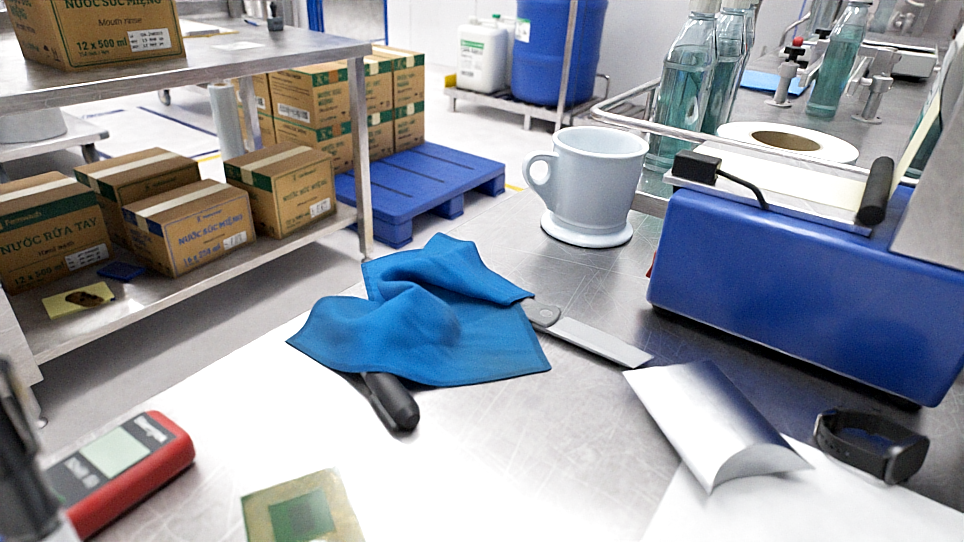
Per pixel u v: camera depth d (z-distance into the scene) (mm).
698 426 307
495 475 300
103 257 1688
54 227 1552
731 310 395
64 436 1376
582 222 523
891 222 368
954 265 314
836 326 359
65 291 1556
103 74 1234
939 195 306
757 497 296
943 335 326
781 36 3417
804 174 420
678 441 306
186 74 1327
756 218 364
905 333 338
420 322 368
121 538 259
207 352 1670
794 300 368
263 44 1632
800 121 965
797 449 326
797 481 306
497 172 2700
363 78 1821
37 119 2513
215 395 339
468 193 2793
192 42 1602
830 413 330
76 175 1734
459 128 3714
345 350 361
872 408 332
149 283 1611
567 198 518
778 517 286
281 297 1935
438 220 2514
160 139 3233
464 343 393
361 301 420
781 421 345
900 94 1201
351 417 330
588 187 501
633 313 438
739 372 383
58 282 1591
